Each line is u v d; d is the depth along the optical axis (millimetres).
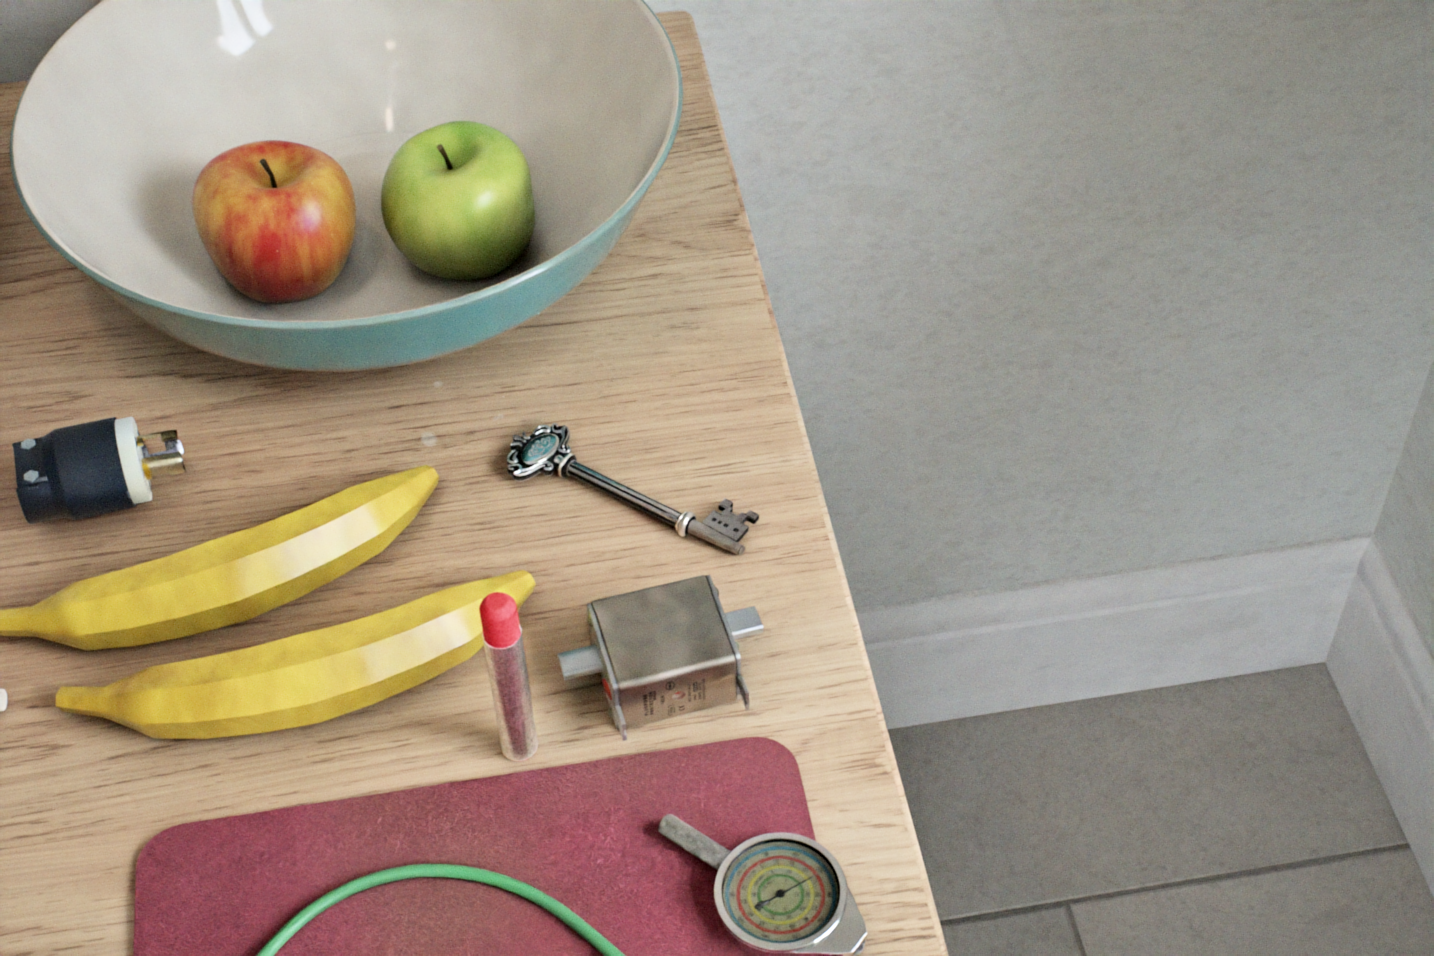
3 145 1029
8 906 732
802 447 886
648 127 936
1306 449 1543
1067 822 1628
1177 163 1303
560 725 785
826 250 1302
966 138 1255
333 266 917
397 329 820
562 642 813
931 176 1272
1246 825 1626
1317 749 1675
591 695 795
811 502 864
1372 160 1332
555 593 830
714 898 720
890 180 1269
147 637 800
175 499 865
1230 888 1587
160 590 792
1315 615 1680
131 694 766
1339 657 1702
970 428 1454
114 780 768
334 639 773
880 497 1492
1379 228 1381
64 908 731
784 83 1198
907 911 730
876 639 1595
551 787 763
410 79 1022
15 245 977
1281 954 1548
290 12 1015
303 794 764
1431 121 1316
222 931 721
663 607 788
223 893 732
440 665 789
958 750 1675
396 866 739
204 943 718
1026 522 1545
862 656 808
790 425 895
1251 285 1399
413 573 837
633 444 887
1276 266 1389
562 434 881
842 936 711
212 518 858
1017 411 1450
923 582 1577
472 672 803
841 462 1456
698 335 934
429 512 860
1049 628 1625
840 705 792
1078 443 1488
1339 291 1420
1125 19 1210
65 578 836
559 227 954
